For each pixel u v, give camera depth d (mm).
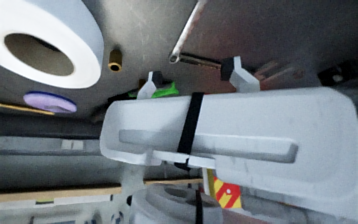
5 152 583
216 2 146
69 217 565
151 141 119
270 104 86
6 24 123
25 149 575
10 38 156
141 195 110
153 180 681
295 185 70
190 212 77
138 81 303
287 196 78
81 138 688
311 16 159
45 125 618
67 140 620
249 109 91
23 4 106
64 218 559
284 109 82
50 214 550
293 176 71
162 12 157
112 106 154
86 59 167
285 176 72
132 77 293
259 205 81
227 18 163
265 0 143
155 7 152
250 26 173
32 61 188
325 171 67
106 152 126
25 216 526
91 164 646
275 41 195
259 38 191
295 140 76
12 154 588
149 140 121
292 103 81
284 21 166
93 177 632
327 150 69
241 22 168
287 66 244
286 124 80
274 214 78
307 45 202
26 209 533
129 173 684
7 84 331
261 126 85
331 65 246
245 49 211
